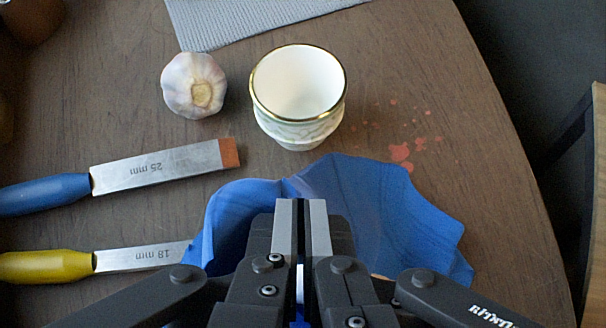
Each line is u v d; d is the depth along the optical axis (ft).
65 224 1.099
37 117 1.248
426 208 1.082
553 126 4.622
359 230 0.810
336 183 0.887
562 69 4.986
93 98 1.274
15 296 0.993
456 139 1.212
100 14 1.433
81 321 0.247
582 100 2.034
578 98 4.801
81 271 0.981
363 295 0.300
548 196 4.258
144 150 1.197
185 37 1.357
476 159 1.186
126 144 1.205
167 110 1.252
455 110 1.253
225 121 1.235
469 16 5.305
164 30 1.385
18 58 1.365
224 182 1.157
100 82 1.300
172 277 0.302
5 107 1.185
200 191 1.146
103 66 1.327
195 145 1.145
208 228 0.425
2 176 1.157
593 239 1.561
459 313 0.279
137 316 0.263
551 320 0.986
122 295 0.282
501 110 1.255
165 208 1.125
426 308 0.291
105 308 0.265
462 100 1.268
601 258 1.507
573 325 0.973
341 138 1.212
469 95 1.276
